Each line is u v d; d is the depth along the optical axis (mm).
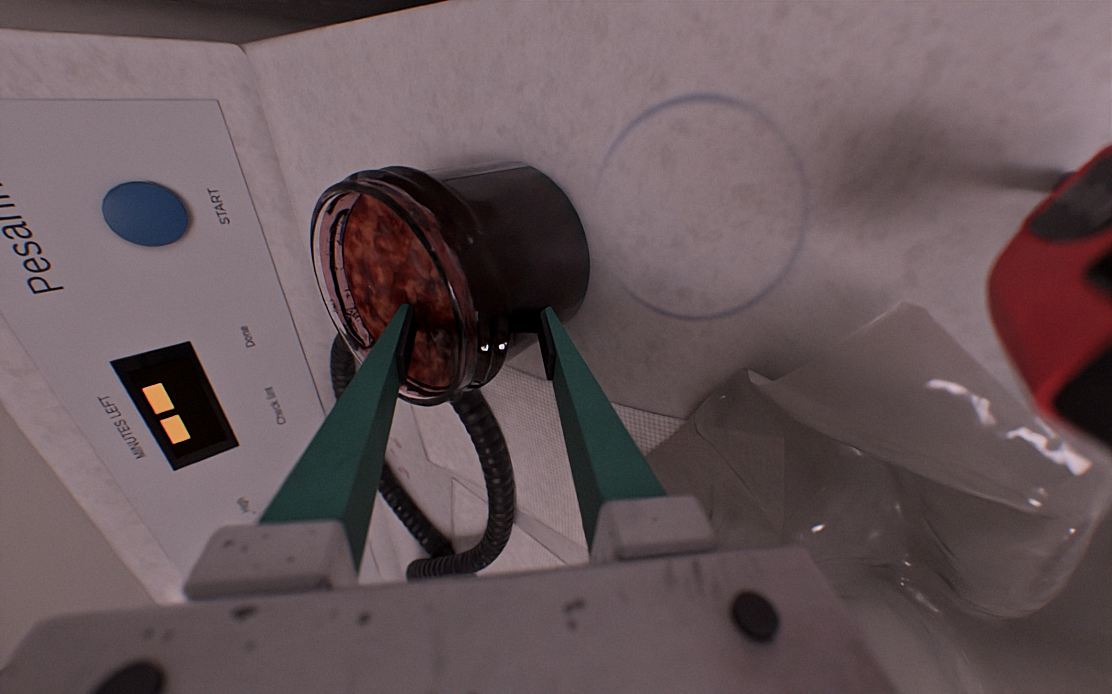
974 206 108
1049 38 91
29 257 230
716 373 167
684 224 151
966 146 104
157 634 51
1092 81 90
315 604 55
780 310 144
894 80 107
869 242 123
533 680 51
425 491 365
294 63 237
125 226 246
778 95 121
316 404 358
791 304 141
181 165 256
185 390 294
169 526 318
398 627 54
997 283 54
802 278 136
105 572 468
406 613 56
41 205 227
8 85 208
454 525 357
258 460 343
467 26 168
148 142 244
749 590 61
